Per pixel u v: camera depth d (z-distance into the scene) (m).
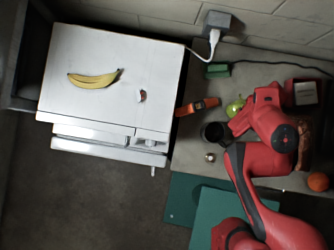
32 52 1.252
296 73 1.257
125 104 1.036
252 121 0.867
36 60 1.252
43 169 2.111
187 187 2.120
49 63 1.033
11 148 2.072
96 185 2.118
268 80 1.253
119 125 1.036
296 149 0.811
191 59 1.247
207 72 1.221
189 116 1.242
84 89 1.034
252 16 0.970
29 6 1.249
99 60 1.037
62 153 2.117
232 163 0.814
